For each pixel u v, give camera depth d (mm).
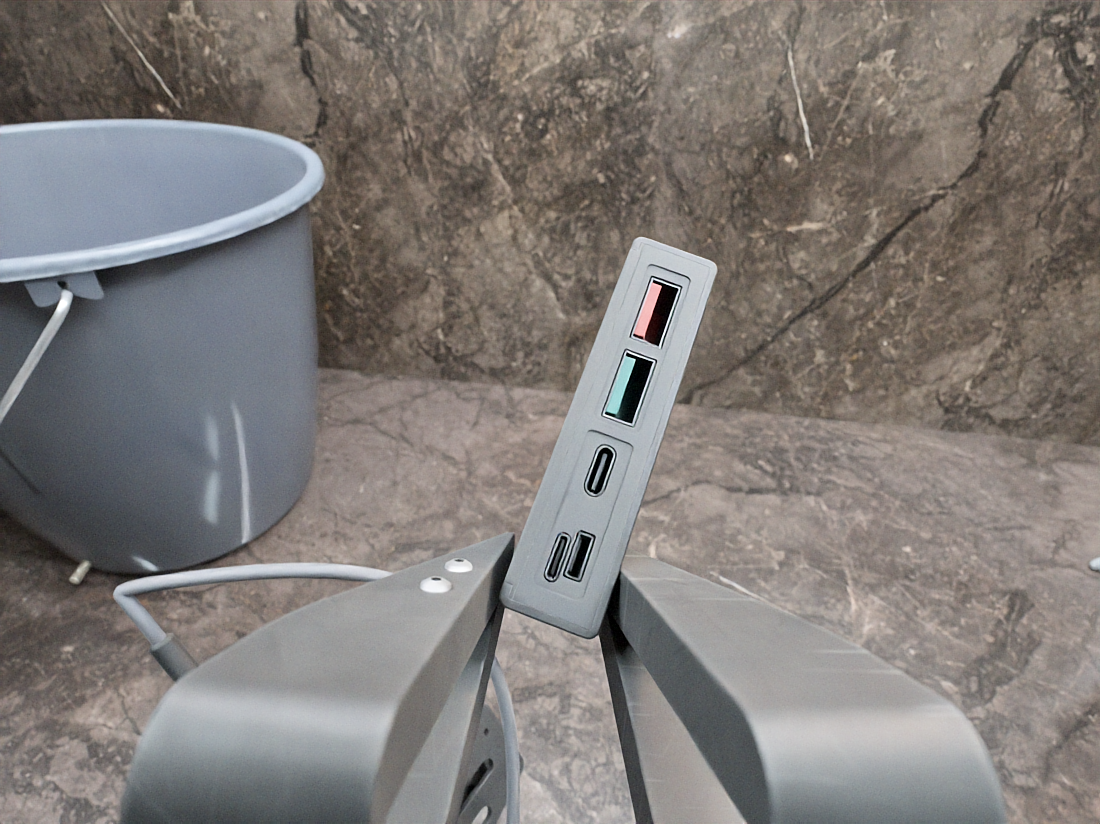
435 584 81
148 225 520
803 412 672
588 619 94
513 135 529
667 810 79
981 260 552
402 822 76
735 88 489
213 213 520
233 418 393
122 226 513
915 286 573
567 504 99
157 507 398
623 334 108
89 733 368
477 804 256
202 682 51
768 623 72
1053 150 493
